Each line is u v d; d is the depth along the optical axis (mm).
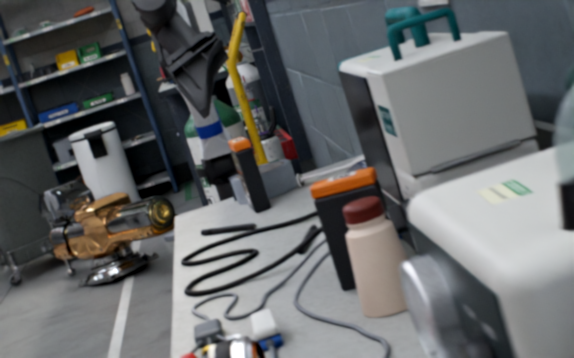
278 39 4320
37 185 6614
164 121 8596
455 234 529
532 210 513
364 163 1544
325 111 3475
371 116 1151
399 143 1040
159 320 4700
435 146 1031
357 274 1030
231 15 7324
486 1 1296
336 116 3223
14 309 5897
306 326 1069
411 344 926
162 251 6182
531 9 1144
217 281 1367
